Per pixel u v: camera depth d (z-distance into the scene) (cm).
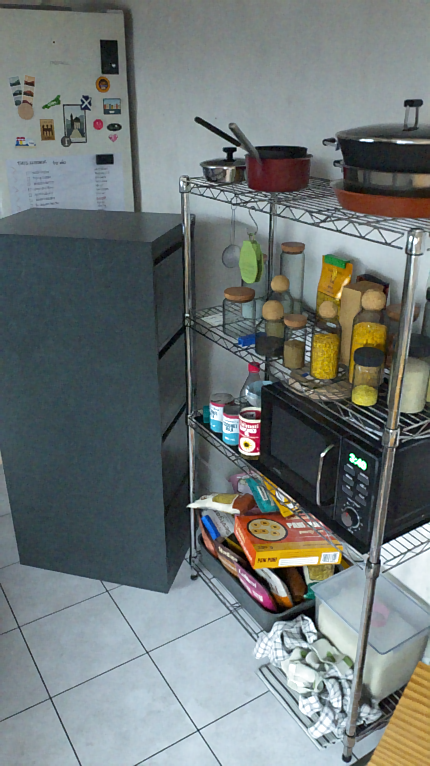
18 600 233.8
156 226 199.7
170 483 224.7
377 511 140.1
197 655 211.0
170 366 210.3
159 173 270.9
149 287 186.6
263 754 179.2
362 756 178.2
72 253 188.7
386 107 159.7
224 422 192.8
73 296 194.6
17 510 239.4
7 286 199.4
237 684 200.6
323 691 182.2
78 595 236.2
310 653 184.2
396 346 124.0
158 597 235.1
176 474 230.8
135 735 184.7
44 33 243.9
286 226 205.3
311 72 179.5
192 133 241.0
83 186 273.8
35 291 197.5
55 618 225.9
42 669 206.0
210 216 243.6
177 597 235.1
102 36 255.5
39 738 183.8
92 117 265.2
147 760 177.7
